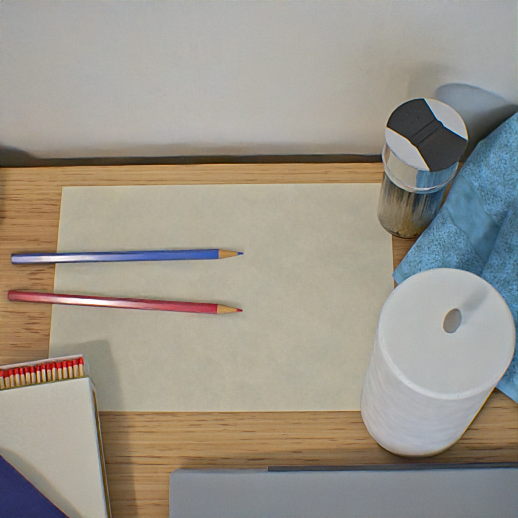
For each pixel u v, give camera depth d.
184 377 0.715
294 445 0.696
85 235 0.758
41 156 0.807
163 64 0.692
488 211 0.740
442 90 0.720
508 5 0.629
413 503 0.654
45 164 0.818
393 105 0.739
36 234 0.760
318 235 0.754
